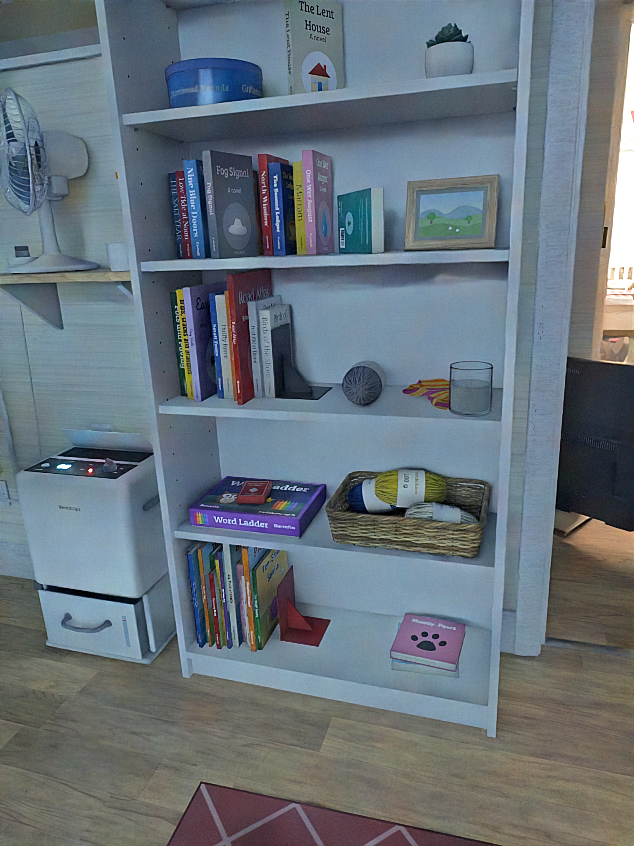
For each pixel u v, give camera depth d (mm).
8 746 1305
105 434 1526
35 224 1589
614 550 1993
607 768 1191
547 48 1146
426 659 1347
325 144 1281
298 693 1423
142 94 1191
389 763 1223
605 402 1954
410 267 1302
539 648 1514
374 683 1335
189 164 1226
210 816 1120
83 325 1636
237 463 1576
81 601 1500
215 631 1455
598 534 2101
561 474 2100
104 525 1411
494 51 1142
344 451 1475
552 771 1190
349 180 1287
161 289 1288
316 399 1284
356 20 1195
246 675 1456
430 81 964
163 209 1281
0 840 1097
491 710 1257
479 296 1278
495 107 1120
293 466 1530
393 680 1341
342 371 1417
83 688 1468
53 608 1537
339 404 1243
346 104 1042
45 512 1455
